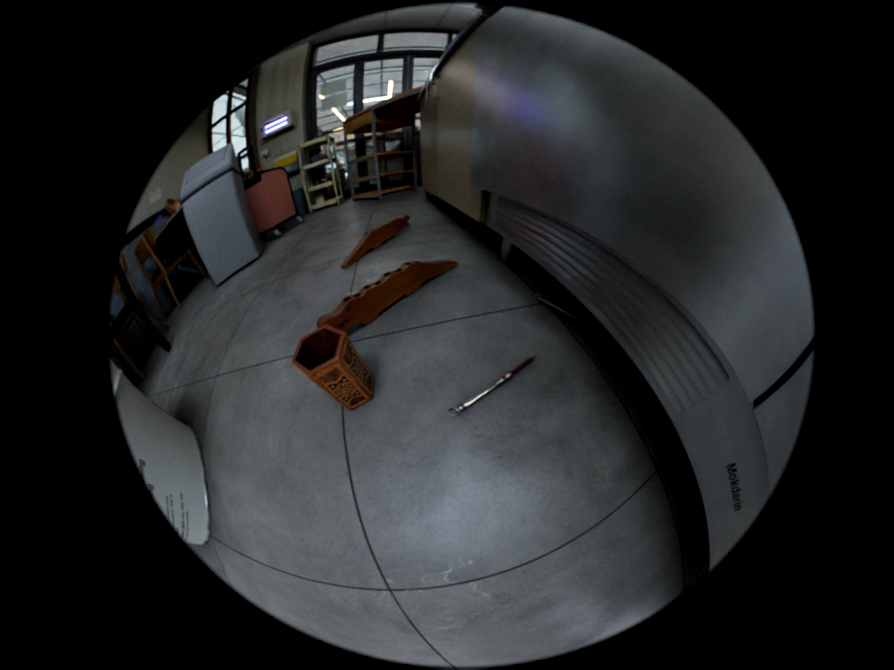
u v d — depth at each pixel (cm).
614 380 27.3
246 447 16.0
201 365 23.5
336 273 48.2
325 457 18.7
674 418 12.8
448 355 30.6
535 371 28.9
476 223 64.1
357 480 17.4
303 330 33.4
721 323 5.9
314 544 9.5
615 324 20.8
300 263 55.6
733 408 5.4
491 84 13.6
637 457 18.0
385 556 10.9
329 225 89.7
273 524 9.2
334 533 11.7
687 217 6.2
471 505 16.5
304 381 25.9
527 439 22.0
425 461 20.1
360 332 33.4
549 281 46.2
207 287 57.9
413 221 79.1
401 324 34.9
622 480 16.2
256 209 68.1
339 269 49.7
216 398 19.5
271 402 22.4
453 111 34.7
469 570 10.3
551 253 29.3
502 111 16.9
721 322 5.8
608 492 15.5
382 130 110.7
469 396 26.1
